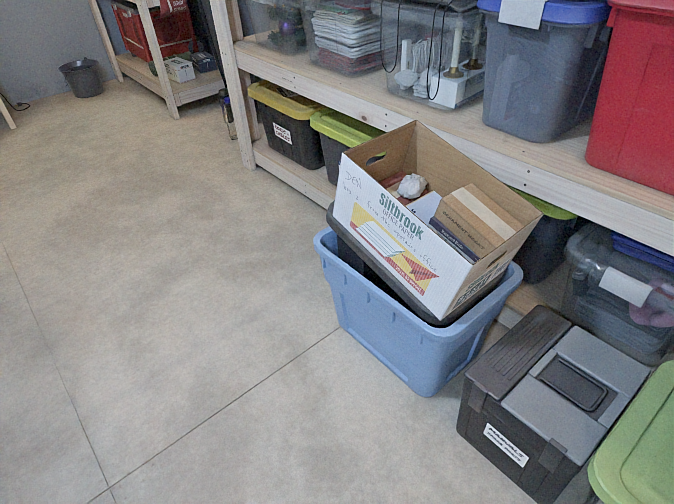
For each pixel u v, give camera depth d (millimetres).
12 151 2985
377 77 1775
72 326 1770
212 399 1495
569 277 1648
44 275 2012
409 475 1280
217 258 2051
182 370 1589
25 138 3133
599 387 1145
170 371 1588
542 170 1229
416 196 1338
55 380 1579
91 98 3672
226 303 1831
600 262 1702
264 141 2603
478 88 1552
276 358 1611
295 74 1916
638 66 985
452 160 1268
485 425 1219
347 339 1663
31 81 3625
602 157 1151
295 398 1484
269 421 1426
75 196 2516
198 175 2637
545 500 1170
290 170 2339
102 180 2640
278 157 2448
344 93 1725
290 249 2078
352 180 1194
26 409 1496
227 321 1756
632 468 926
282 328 1717
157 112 3388
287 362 1596
